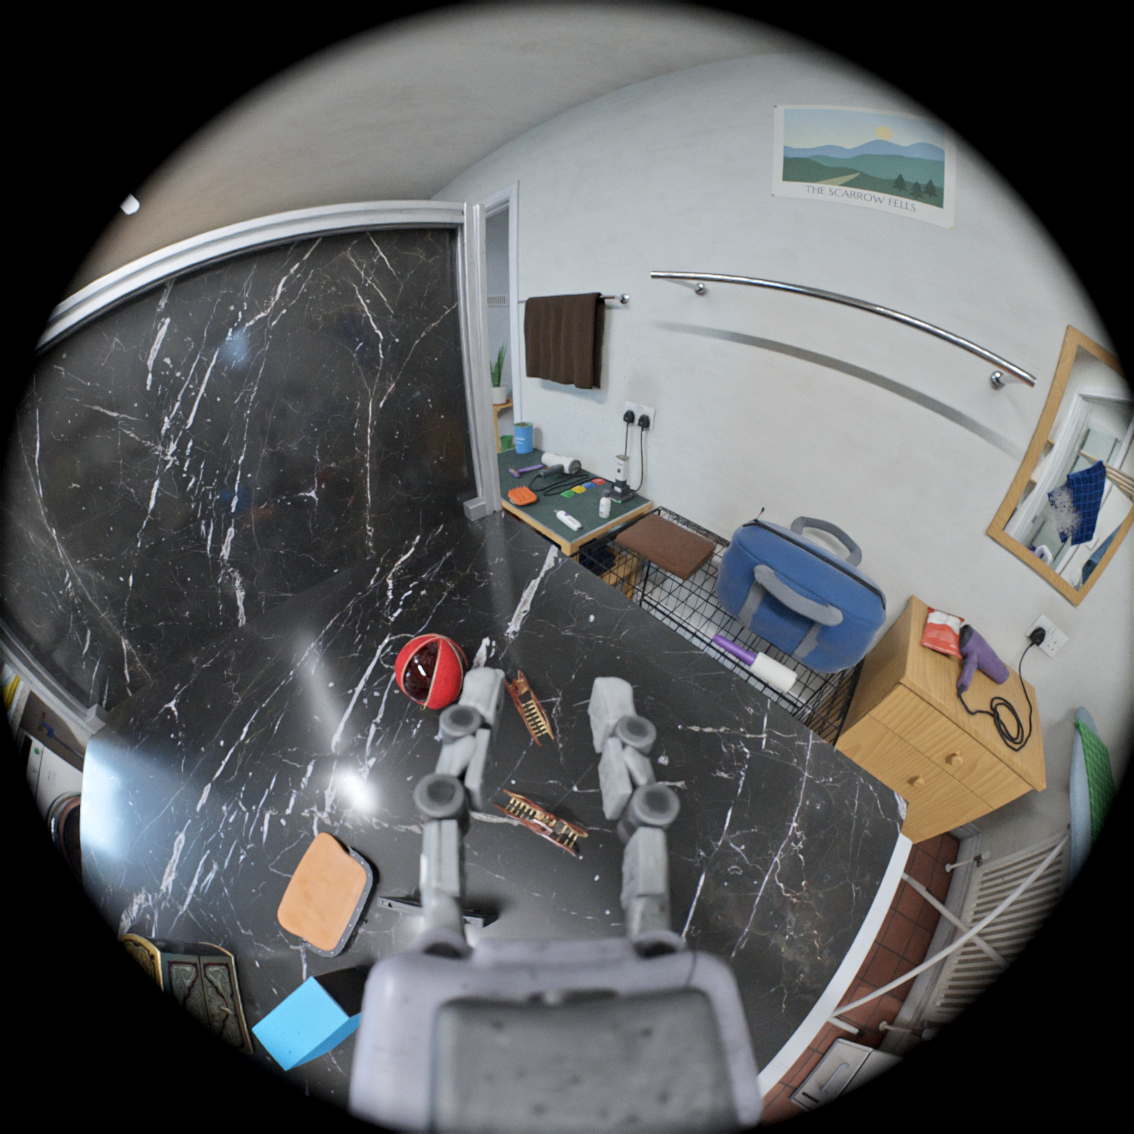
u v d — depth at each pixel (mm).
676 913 235
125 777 195
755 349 816
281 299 292
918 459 604
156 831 170
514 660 478
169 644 364
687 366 1010
